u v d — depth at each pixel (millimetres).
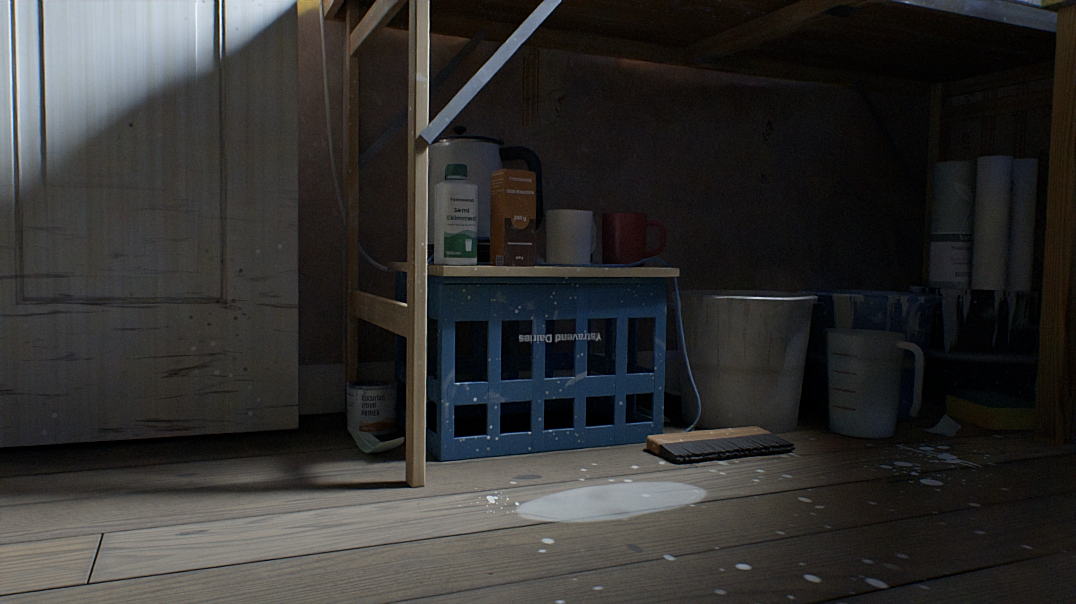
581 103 1750
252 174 1318
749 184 1946
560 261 1297
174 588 749
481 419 1523
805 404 1735
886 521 976
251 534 892
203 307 1303
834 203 2058
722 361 1433
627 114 1798
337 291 1564
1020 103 1885
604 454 1273
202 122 1290
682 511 999
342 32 1536
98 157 1235
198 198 1295
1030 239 1711
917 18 1554
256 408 1344
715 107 1892
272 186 1331
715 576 797
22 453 1219
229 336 1321
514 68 1682
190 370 1302
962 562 845
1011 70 1946
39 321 1219
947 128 2170
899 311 1532
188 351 1299
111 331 1256
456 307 1205
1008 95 2008
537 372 1266
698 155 1881
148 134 1259
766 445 1289
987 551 878
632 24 1628
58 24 1204
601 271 1281
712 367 1446
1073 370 1389
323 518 948
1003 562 848
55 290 1228
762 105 1946
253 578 775
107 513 953
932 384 1757
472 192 1210
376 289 1594
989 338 1664
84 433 1251
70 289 1236
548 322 1592
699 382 1471
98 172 1237
